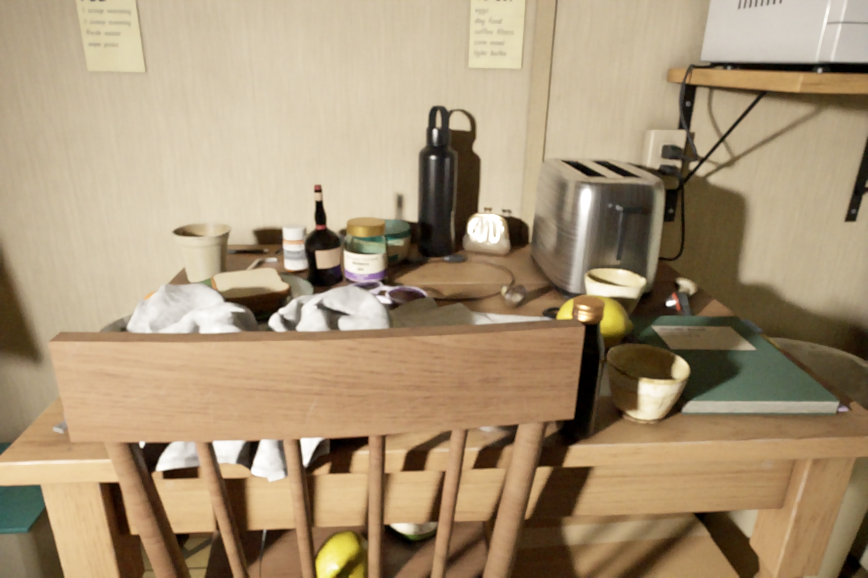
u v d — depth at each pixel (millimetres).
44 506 1118
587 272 903
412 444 592
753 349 763
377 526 576
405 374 487
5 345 1256
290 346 465
